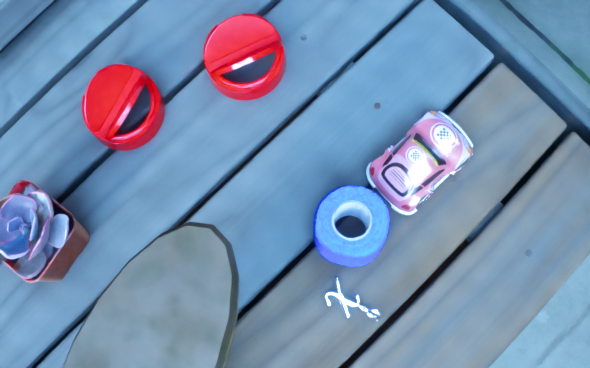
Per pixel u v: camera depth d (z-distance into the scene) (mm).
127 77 590
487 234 577
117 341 363
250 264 576
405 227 580
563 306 1006
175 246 374
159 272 371
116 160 600
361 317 564
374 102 605
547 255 571
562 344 993
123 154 601
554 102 635
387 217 532
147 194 592
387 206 584
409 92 607
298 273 574
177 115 607
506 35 640
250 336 563
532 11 1116
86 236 573
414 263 573
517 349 994
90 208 591
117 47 624
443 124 578
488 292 566
